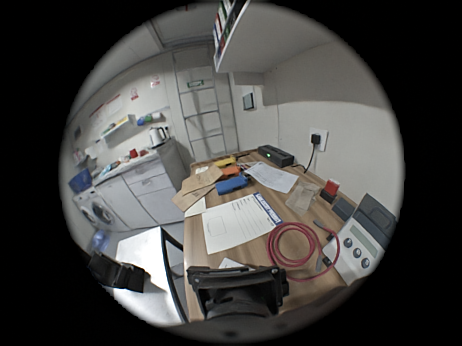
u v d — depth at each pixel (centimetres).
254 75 45.7
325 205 23.7
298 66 23.9
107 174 55.1
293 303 6.6
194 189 40.9
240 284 6.3
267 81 46.5
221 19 12.2
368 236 6.8
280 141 58.3
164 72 72.5
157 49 45.8
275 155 49.4
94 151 71.1
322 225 17.3
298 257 14.7
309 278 9.5
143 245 26.7
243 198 34.3
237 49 21.8
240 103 95.5
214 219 28.3
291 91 35.3
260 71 43.2
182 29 34.2
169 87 85.2
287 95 38.8
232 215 28.8
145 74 63.8
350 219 12.9
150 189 79.8
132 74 55.3
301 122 38.1
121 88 57.7
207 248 20.5
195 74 86.4
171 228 104.7
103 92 44.1
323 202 24.9
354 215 12.2
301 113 36.0
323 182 32.5
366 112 10.0
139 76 61.6
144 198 81.6
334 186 21.3
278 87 41.5
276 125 56.6
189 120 113.3
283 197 31.5
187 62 74.7
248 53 24.7
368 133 11.7
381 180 9.4
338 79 13.3
